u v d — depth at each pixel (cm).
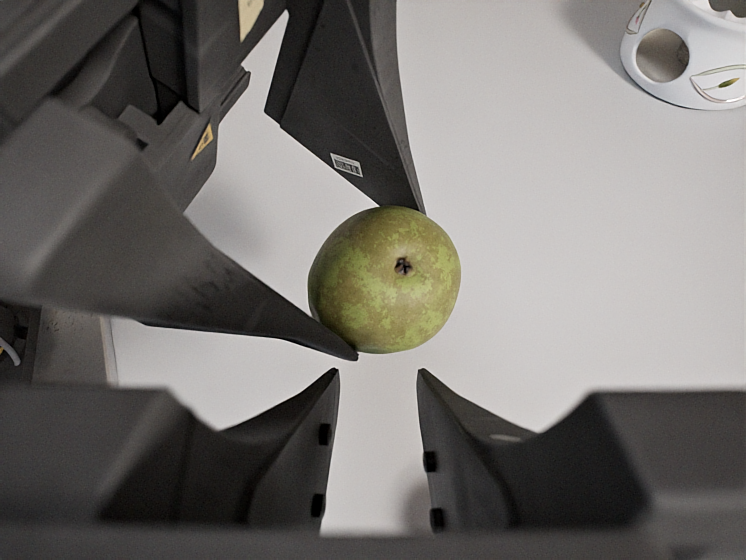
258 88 45.3
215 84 9.1
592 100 39.5
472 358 30.2
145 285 6.0
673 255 31.9
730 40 32.5
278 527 6.8
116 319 34.8
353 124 13.0
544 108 39.7
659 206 33.8
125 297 5.7
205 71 8.1
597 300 31.0
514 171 36.9
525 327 30.7
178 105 9.3
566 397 28.3
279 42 48.4
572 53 42.5
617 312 30.5
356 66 10.8
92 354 32.3
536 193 35.6
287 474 7.3
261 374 31.4
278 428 7.7
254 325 9.3
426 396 12.0
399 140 12.8
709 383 27.7
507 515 5.3
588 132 37.9
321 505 9.9
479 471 6.6
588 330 30.1
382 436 28.6
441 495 10.1
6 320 31.4
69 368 32.0
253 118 43.3
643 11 37.8
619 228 33.4
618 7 45.0
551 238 33.6
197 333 33.4
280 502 6.9
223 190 39.6
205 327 8.0
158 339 33.6
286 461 7.2
